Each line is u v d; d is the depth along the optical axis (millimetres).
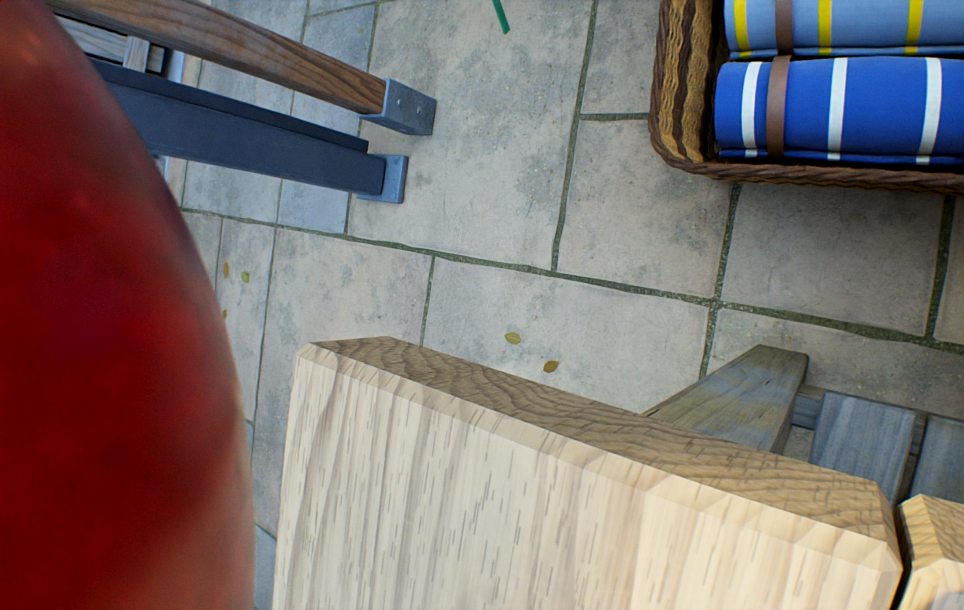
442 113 1178
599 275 962
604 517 112
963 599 74
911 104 586
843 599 86
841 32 657
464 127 1142
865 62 625
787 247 792
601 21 969
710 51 785
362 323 1306
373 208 1294
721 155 778
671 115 710
